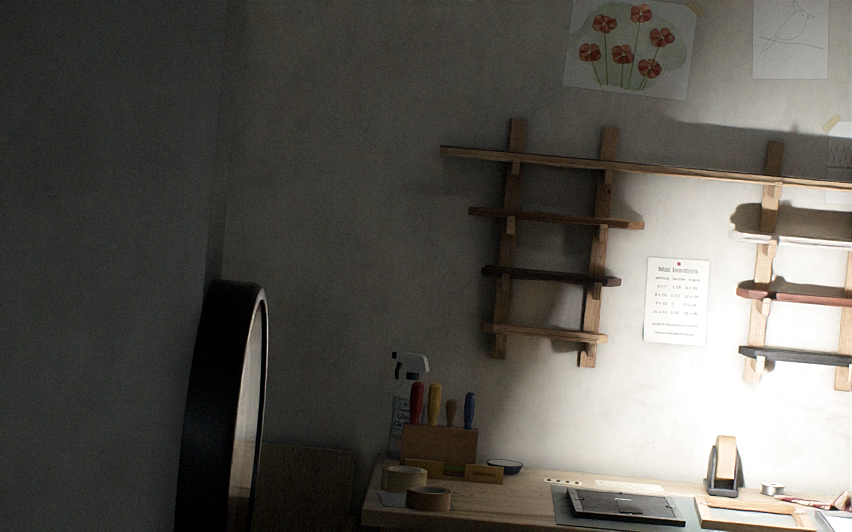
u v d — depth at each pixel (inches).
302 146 237.95
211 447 68.13
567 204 237.64
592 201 237.54
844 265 237.32
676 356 238.60
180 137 70.07
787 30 235.49
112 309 70.56
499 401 239.53
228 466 68.21
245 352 69.43
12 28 69.94
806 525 216.17
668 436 239.31
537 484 230.34
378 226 238.40
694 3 235.54
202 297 70.45
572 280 233.68
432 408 230.67
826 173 236.60
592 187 237.42
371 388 239.81
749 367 237.69
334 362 239.70
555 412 239.45
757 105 236.24
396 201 238.13
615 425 239.38
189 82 69.92
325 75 237.28
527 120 236.34
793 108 236.16
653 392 238.98
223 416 68.30
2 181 70.33
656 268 237.80
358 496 240.78
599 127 236.89
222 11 69.71
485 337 239.02
